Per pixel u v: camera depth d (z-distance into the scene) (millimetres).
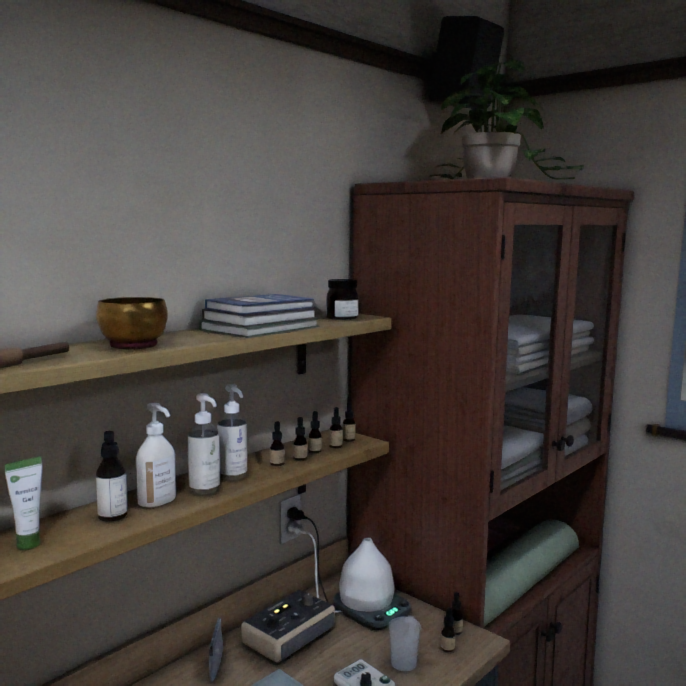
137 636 1505
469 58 1880
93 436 1367
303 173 1697
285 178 1656
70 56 1246
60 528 1262
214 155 1497
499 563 1992
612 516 2261
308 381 1801
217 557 1644
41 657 1347
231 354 1354
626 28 2052
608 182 2140
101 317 1237
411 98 1972
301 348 1755
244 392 1643
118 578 1451
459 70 1900
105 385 1373
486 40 1901
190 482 1420
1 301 1208
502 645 1637
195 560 1596
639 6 2023
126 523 1283
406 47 1923
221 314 1450
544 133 2256
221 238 1538
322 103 1716
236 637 1655
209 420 1411
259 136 1582
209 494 1421
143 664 1504
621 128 2096
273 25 1556
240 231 1575
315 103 1699
